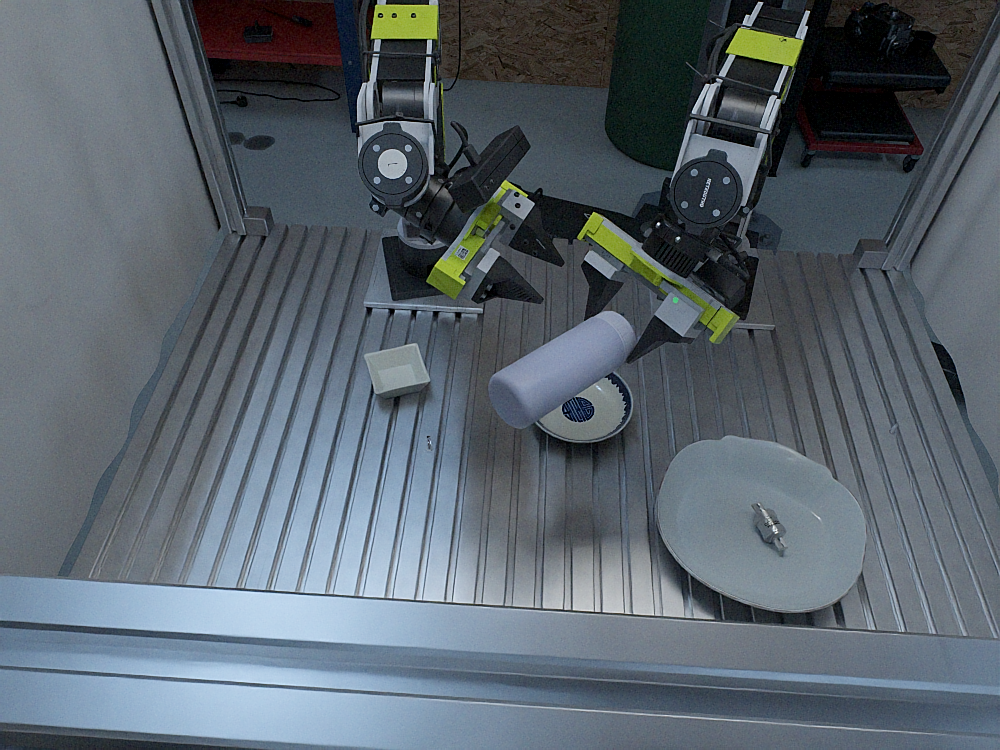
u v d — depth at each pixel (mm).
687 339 783
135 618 206
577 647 203
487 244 787
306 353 1183
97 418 1001
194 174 1258
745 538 983
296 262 1337
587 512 1011
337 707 192
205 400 1120
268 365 1166
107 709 191
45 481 903
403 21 860
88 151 965
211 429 1101
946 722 201
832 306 1286
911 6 2826
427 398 1130
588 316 835
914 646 205
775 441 1096
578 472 1051
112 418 1034
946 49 2928
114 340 1048
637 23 2511
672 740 188
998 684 199
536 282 1297
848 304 1277
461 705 193
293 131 2909
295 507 1021
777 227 2559
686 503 1015
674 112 2616
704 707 202
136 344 1098
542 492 1044
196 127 1207
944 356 2074
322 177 2723
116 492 1017
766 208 2655
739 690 205
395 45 834
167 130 1158
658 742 188
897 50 2551
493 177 716
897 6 2830
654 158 2764
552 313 1250
